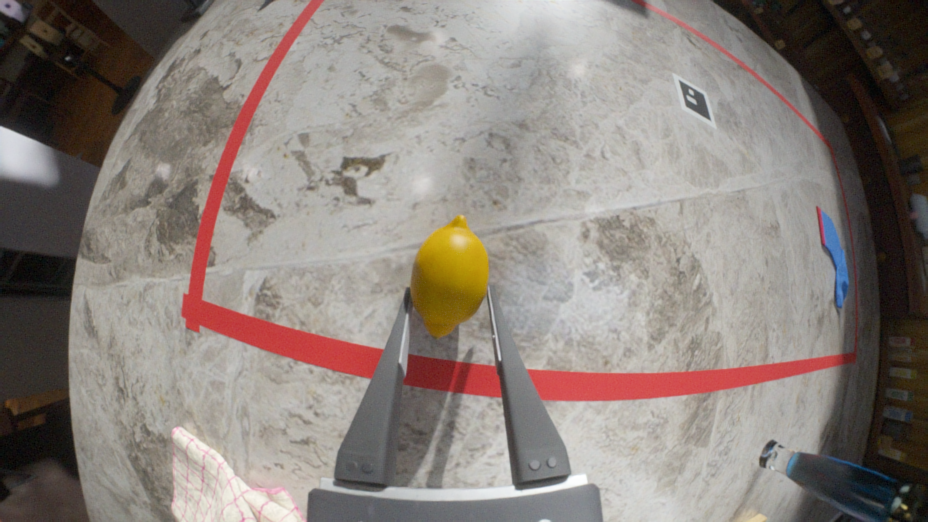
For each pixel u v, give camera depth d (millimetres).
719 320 210
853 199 296
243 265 188
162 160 192
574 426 189
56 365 401
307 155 203
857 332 241
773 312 218
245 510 121
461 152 211
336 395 181
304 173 201
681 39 267
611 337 200
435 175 207
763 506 181
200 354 173
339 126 208
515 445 96
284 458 169
